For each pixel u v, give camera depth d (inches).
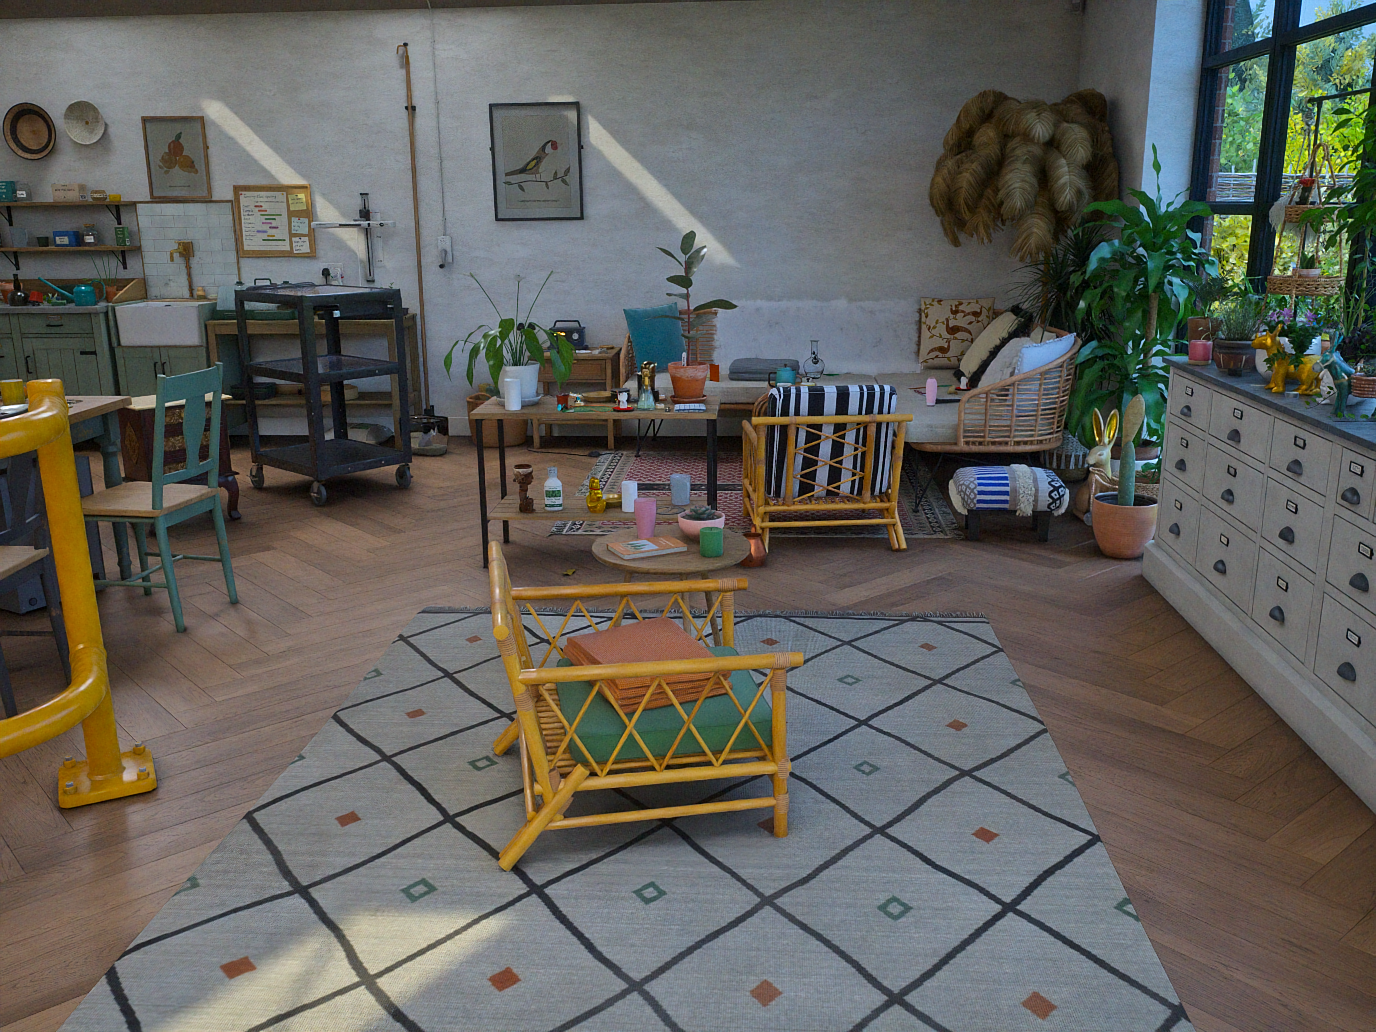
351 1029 88.01
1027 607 177.22
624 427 310.00
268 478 267.17
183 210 304.05
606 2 284.20
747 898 103.89
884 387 200.00
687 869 108.51
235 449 299.48
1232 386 154.44
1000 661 156.19
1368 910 101.41
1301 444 136.76
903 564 198.75
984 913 101.29
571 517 196.85
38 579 180.35
